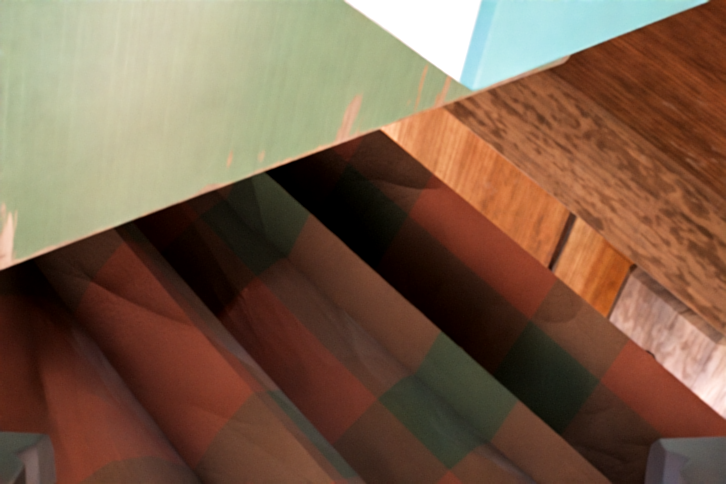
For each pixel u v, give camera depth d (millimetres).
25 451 109
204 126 294
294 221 389
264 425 301
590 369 390
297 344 373
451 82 358
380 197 435
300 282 384
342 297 380
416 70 341
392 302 369
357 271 376
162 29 263
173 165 295
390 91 339
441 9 220
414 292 428
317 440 303
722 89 435
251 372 313
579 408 392
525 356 403
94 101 263
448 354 358
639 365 381
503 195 665
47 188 269
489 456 344
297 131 321
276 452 298
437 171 698
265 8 282
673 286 404
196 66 278
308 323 376
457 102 452
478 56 218
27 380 292
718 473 106
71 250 336
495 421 350
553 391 397
